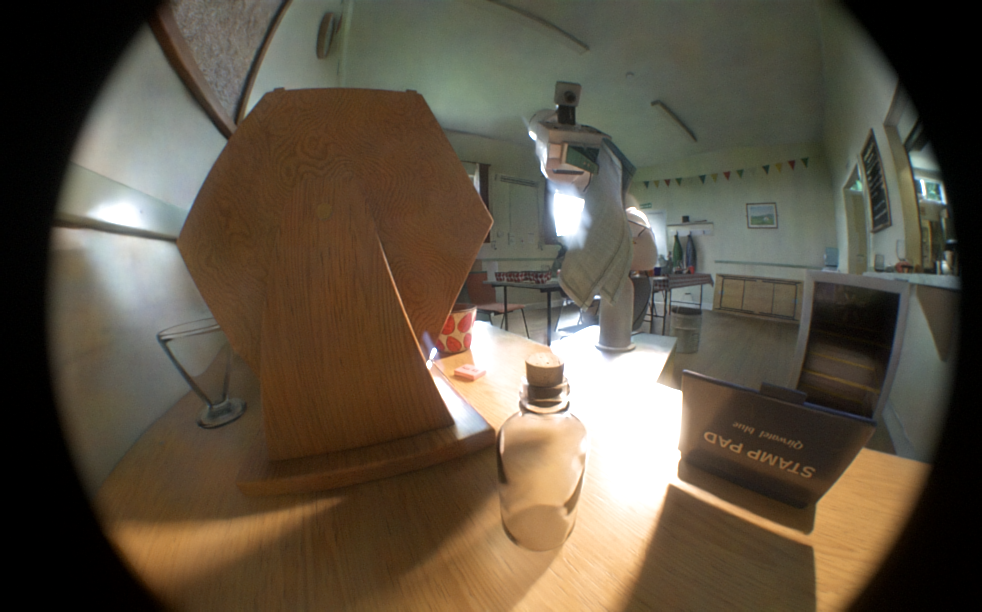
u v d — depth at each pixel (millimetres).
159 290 160
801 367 573
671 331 2268
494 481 147
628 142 3919
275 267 115
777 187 2592
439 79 2311
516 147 4314
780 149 2306
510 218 4425
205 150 226
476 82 2445
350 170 150
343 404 145
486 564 87
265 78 364
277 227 130
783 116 1640
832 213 1770
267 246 128
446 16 1342
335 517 103
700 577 55
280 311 120
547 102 2914
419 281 189
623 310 645
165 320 173
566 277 291
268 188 121
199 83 117
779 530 54
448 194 191
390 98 153
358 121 145
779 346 1872
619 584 67
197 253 97
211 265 105
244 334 124
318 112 127
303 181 116
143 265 121
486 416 229
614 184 207
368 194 160
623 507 114
